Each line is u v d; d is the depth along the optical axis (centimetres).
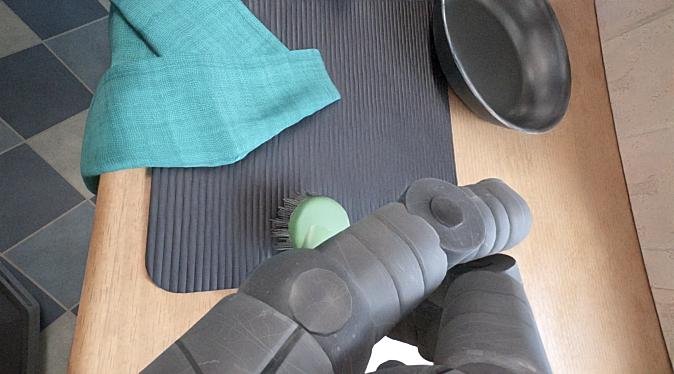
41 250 89.8
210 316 5.8
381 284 6.7
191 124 21.7
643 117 48.7
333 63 29.2
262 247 23.3
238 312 5.6
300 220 21.2
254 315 5.5
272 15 27.2
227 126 22.4
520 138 40.5
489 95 38.5
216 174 22.8
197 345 5.2
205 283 21.2
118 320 19.1
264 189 24.2
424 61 34.8
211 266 21.6
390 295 6.8
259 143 23.5
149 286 20.1
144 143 20.8
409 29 34.6
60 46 100.3
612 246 44.9
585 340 38.5
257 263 22.9
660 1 49.0
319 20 29.4
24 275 87.6
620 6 52.6
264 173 24.4
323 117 27.7
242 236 22.8
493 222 9.0
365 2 32.4
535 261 37.4
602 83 52.3
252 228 23.2
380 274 6.8
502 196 9.6
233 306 5.8
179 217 21.2
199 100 22.0
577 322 38.5
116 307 19.2
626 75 50.8
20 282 87.1
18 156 91.3
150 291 20.0
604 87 52.4
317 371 5.1
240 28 25.3
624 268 45.1
